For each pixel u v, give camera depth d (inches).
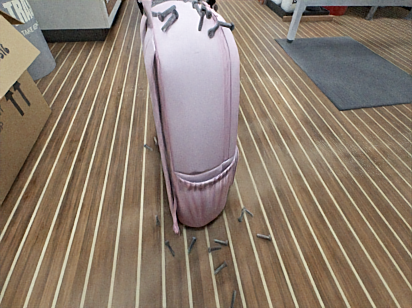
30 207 19.08
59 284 15.31
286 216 19.67
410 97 34.44
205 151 12.69
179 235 17.64
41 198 19.70
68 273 15.79
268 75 37.25
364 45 49.02
